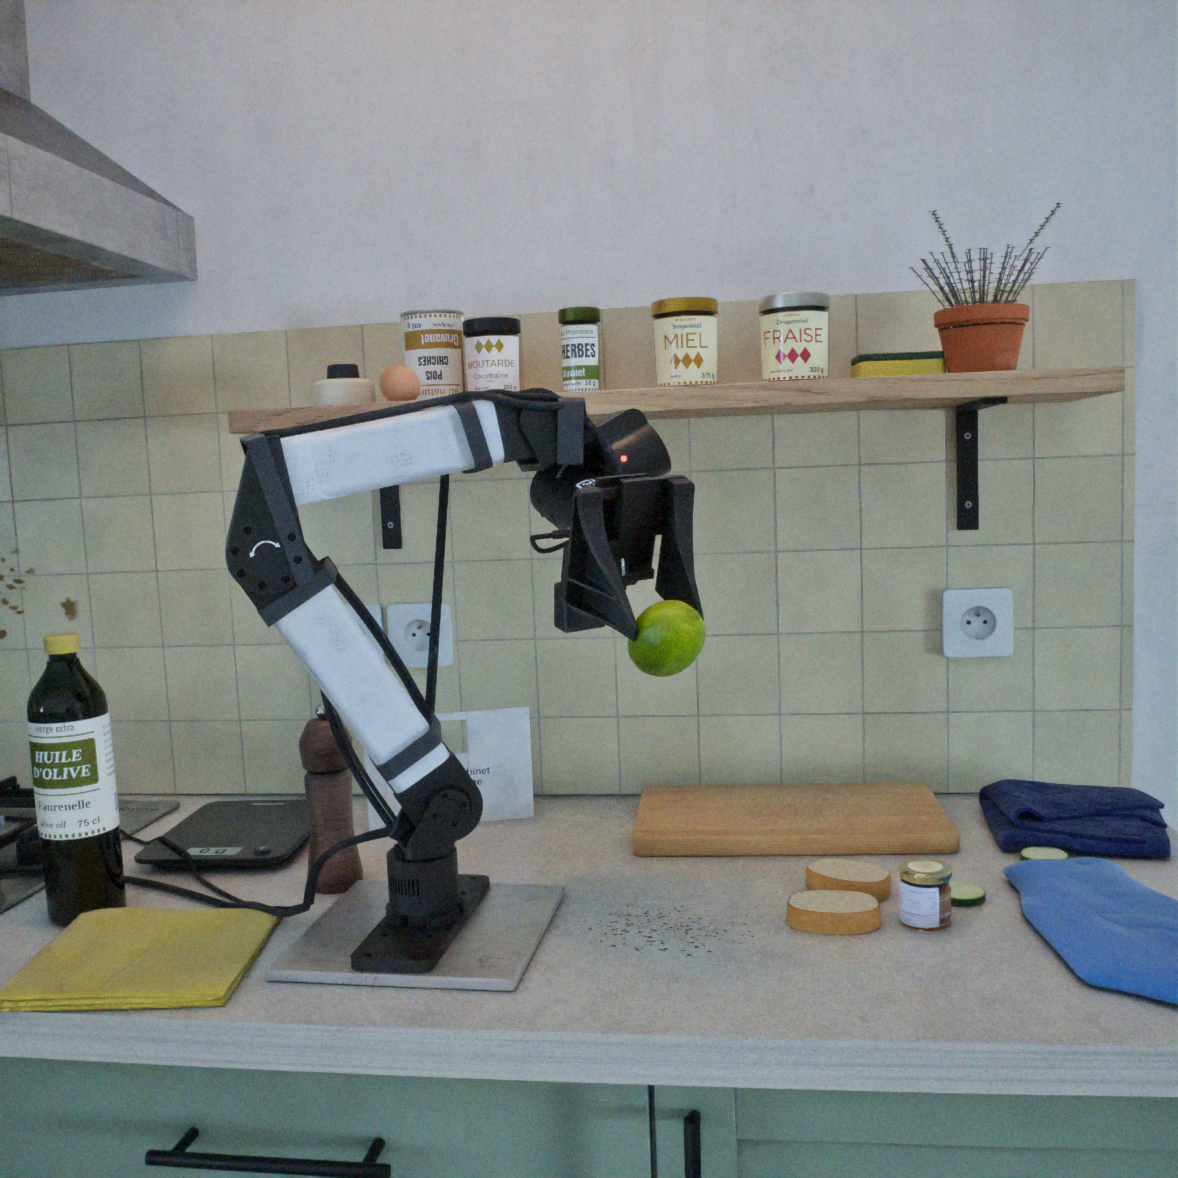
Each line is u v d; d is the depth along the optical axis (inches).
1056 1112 32.46
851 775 54.64
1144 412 51.29
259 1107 35.98
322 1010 34.49
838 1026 32.18
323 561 39.33
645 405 46.57
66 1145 37.17
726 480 53.85
